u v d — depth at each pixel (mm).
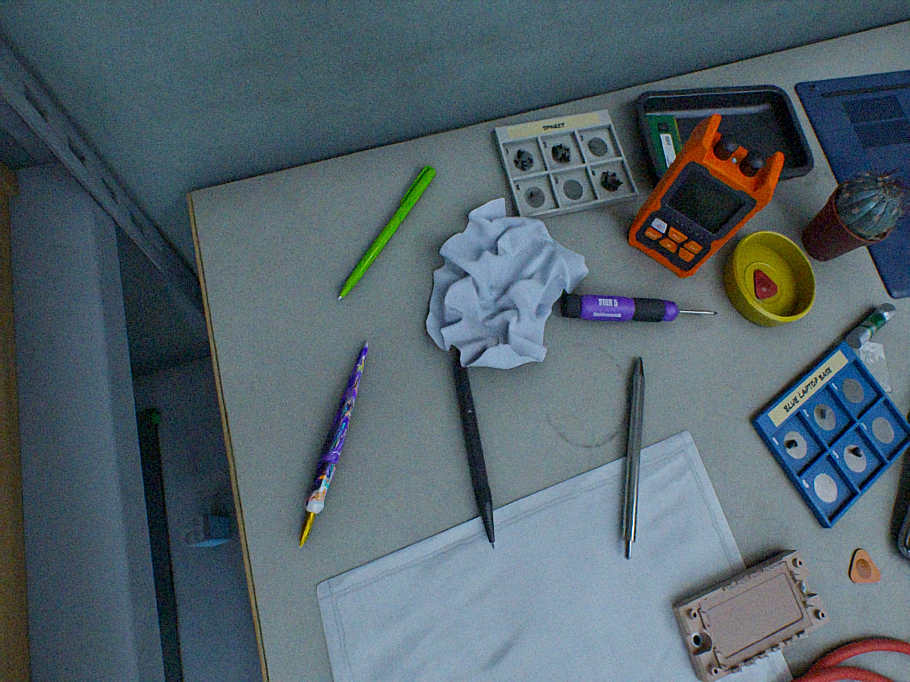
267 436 360
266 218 413
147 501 601
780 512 383
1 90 260
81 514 279
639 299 407
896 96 530
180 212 448
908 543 374
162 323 591
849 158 496
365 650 325
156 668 277
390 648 327
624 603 350
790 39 548
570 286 419
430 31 378
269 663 318
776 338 429
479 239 426
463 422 371
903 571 379
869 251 467
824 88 522
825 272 456
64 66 308
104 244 339
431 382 385
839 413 411
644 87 501
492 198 442
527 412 386
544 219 441
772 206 472
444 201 436
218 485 617
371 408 374
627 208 454
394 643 328
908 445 403
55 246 324
